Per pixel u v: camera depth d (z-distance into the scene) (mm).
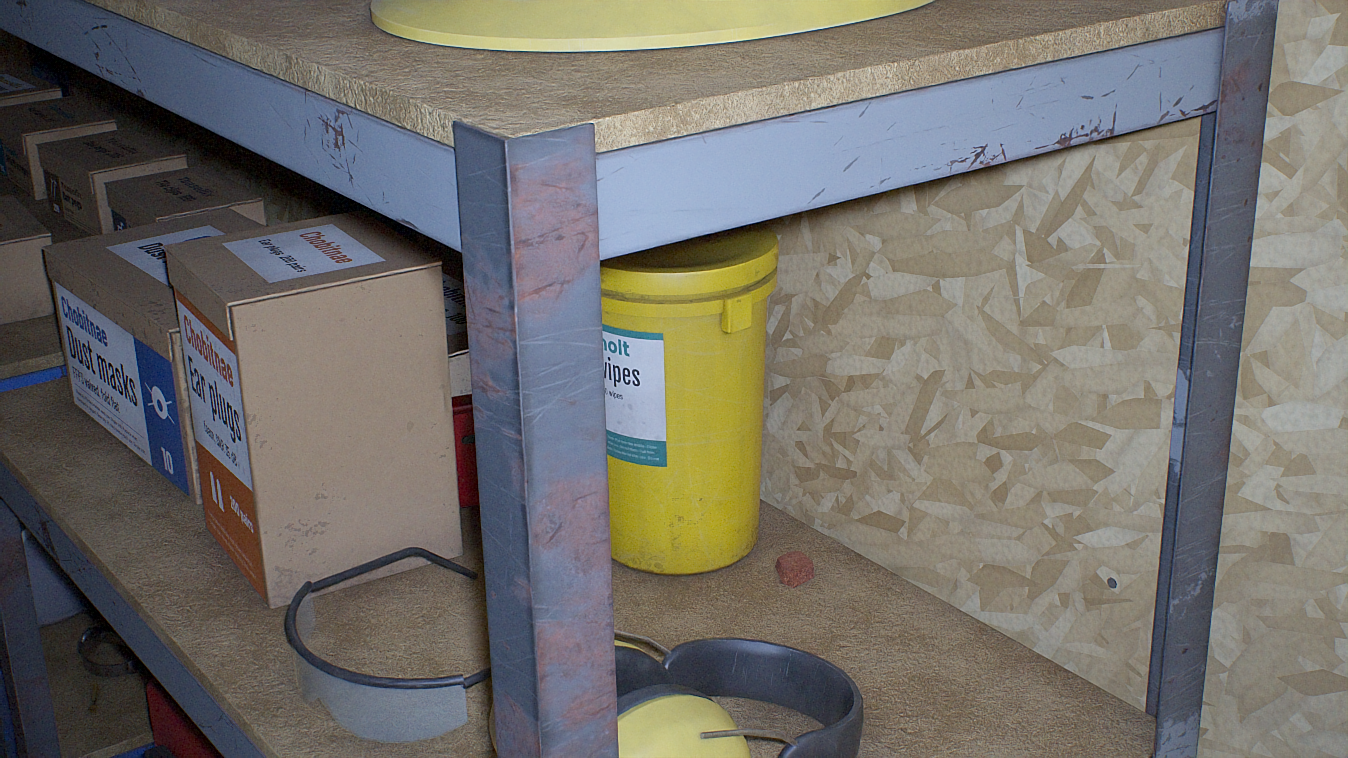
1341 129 774
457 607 1068
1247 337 843
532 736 653
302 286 1017
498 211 578
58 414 1361
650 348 1032
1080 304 927
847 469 1126
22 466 1273
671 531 1081
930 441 1053
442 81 644
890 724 941
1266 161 810
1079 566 974
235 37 737
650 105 602
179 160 1795
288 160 722
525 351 592
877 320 1066
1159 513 916
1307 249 804
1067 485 967
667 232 618
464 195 595
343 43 714
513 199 571
